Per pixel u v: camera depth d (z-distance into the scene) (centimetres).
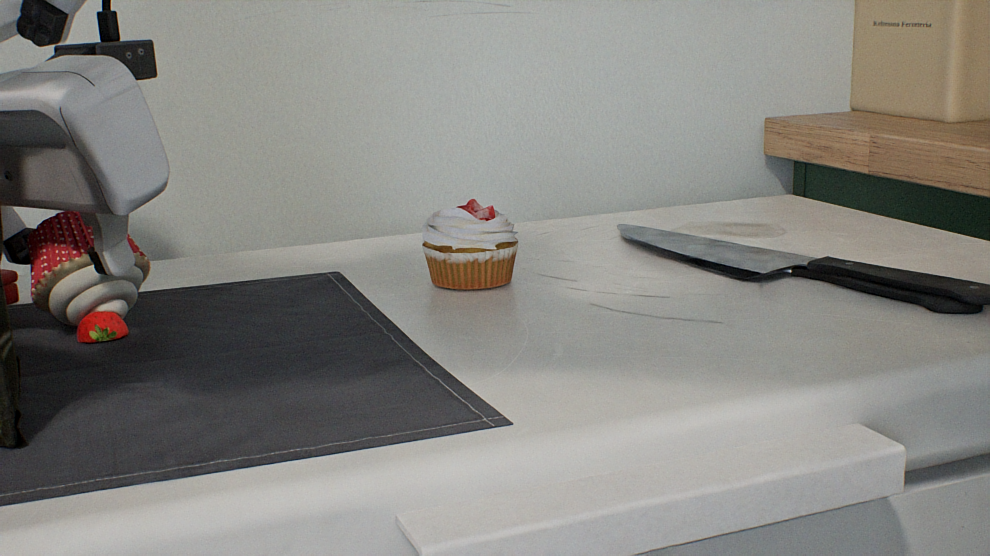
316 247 91.5
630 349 63.3
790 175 125.1
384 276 81.4
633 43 114.4
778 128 118.8
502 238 76.6
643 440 52.4
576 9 111.2
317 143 104.2
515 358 62.2
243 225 103.2
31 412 55.5
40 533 43.3
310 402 55.9
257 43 100.3
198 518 45.1
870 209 113.1
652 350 63.0
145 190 59.8
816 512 52.6
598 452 51.5
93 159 57.7
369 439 51.0
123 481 47.1
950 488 60.9
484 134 110.3
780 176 124.6
